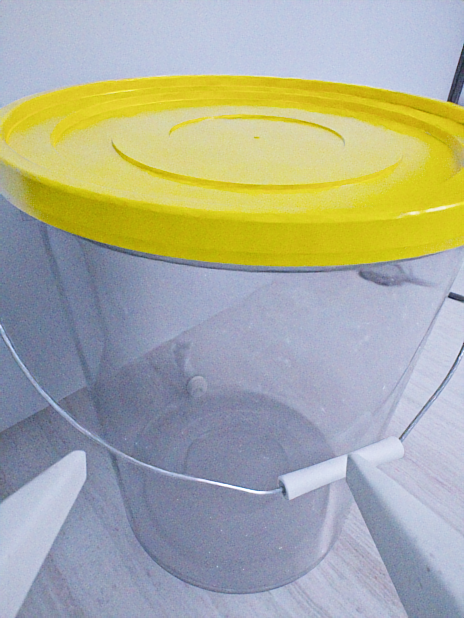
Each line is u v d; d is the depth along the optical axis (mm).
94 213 175
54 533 126
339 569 435
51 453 530
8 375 525
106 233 177
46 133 266
